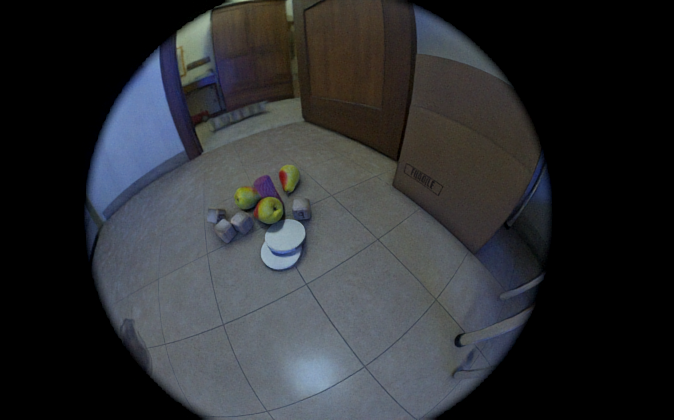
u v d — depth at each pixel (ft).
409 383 0.515
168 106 1.813
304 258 1.181
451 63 0.527
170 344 0.633
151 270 1.061
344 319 0.867
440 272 0.994
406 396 0.451
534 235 0.772
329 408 0.472
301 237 1.213
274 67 6.187
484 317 0.650
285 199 1.646
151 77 1.127
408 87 1.335
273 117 4.446
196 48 3.930
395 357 0.660
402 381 0.537
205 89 6.183
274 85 6.915
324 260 1.162
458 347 0.581
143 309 0.762
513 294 0.525
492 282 0.814
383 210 1.470
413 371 0.567
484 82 0.408
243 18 3.183
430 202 1.336
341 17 1.199
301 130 3.188
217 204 1.673
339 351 0.732
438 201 1.248
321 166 2.058
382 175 1.870
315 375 0.634
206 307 0.901
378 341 0.748
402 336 0.744
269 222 1.278
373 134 2.211
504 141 0.510
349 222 1.394
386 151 2.161
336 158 2.196
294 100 7.182
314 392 0.556
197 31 2.959
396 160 2.136
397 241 1.227
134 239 1.341
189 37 2.983
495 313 0.626
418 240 1.213
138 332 0.578
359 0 0.745
